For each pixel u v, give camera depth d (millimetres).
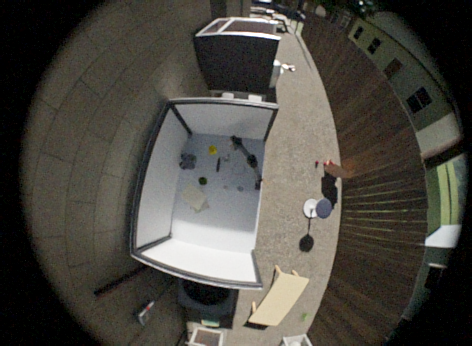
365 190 1644
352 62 1630
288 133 2614
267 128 1344
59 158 210
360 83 1597
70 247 219
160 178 1128
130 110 639
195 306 1023
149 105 818
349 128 2163
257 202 1462
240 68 1387
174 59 883
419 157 645
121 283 516
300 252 2042
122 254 621
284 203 2268
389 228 990
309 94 2967
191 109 1153
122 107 561
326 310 1408
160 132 1016
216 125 1430
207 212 1424
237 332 1510
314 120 2736
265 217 2205
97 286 295
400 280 475
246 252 1321
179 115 1235
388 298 479
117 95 485
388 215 1071
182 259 904
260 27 1267
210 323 1269
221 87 1772
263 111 1099
